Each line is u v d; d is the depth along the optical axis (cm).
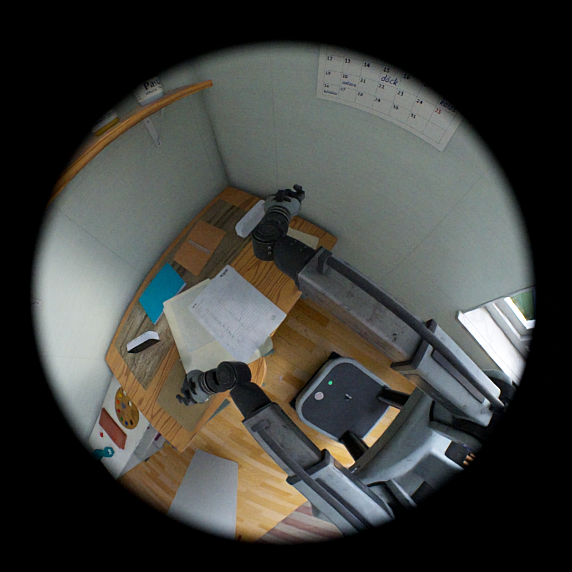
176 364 55.6
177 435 48.2
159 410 51.1
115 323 60.4
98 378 54.6
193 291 64.7
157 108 17.5
